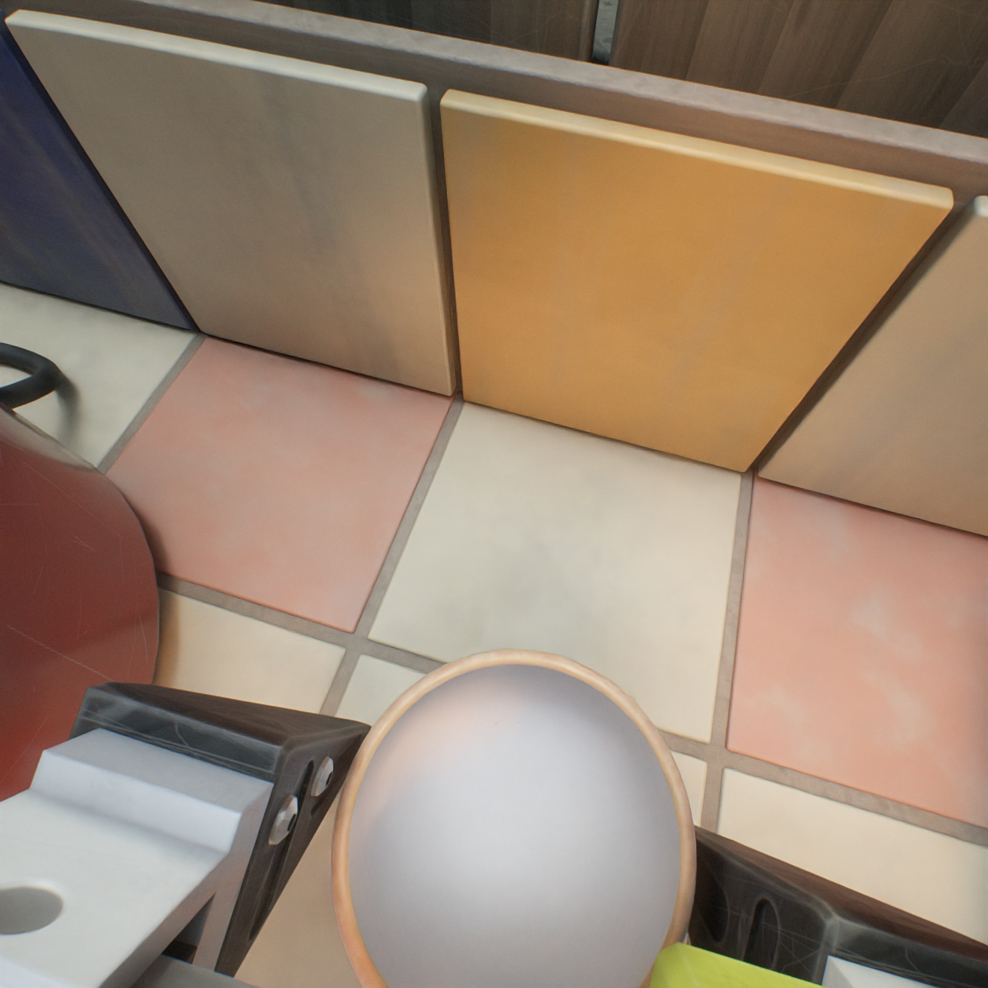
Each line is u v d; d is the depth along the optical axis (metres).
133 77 0.127
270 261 0.166
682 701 0.156
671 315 0.141
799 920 0.070
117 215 0.169
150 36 0.120
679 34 0.119
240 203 0.150
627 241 0.127
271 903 0.079
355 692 0.155
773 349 0.141
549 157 0.115
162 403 0.198
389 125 0.119
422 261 0.150
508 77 0.109
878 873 0.139
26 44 0.127
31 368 0.193
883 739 0.153
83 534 0.130
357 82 0.114
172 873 0.052
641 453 0.195
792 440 0.168
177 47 0.119
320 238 0.153
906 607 0.172
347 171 0.132
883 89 0.118
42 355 0.207
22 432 0.130
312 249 0.157
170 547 0.173
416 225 0.140
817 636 0.166
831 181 0.104
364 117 0.119
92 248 0.185
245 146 0.134
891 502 0.180
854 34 0.111
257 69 0.117
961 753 0.152
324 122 0.123
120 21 0.121
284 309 0.184
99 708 0.067
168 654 0.158
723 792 0.146
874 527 0.184
